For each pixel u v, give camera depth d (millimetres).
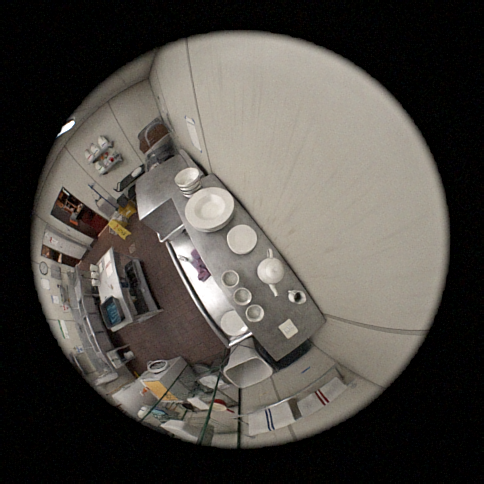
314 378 519
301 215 333
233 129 326
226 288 568
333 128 109
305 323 495
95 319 959
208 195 658
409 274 70
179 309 1809
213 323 999
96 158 943
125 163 1624
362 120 56
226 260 613
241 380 883
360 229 175
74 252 1516
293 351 1054
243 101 198
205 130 488
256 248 633
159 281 1964
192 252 1270
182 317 1761
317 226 296
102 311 818
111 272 1123
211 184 782
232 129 330
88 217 2617
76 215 1805
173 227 1165
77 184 845
